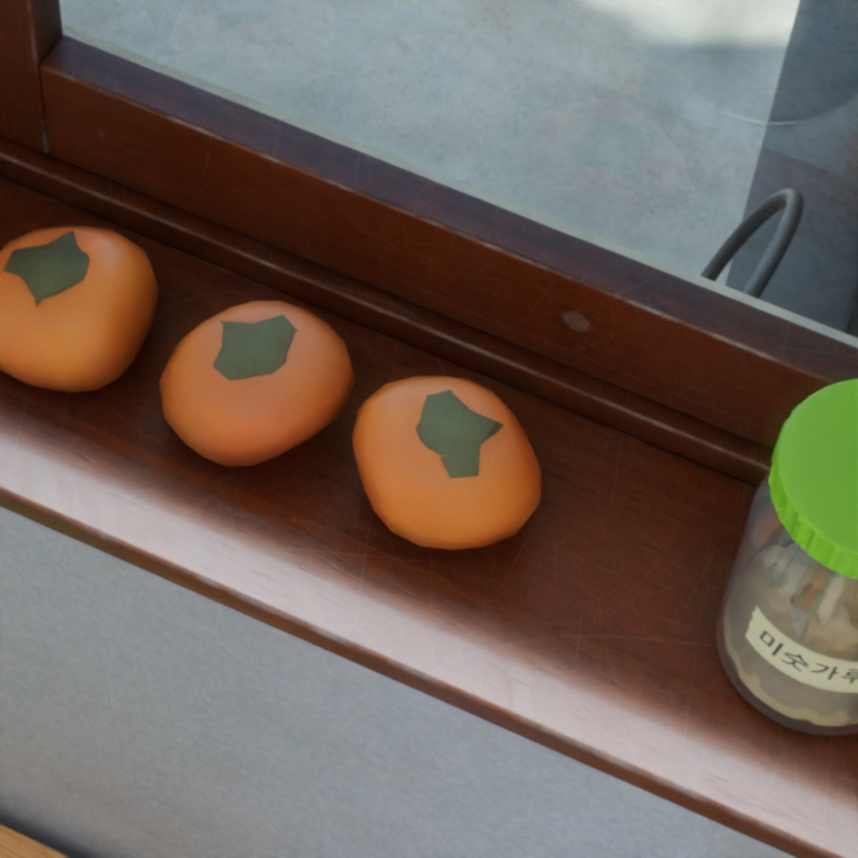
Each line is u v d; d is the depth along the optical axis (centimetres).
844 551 83.9
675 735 94.3
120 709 113.6
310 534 98.6
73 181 106.8
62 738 119.5
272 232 104.3
